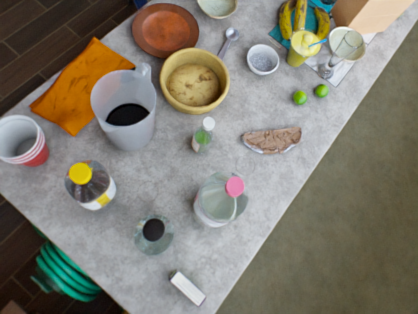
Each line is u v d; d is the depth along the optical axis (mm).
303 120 1096
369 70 1222
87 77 1008
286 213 1884
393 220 1989
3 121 782
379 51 1264
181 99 1029
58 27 2027
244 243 923
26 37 1966
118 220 884
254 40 1174
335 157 2067
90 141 944
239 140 1029
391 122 2238
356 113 2212
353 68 1212
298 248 1827
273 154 1034
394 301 1821
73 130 927
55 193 879
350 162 2074
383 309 1795
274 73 1141
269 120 1073
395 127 2230
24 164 828
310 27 1242
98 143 946
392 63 2425
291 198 994
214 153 999
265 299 1704
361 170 2068
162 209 915
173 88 1037
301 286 1759
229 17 1190
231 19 1188
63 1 2097
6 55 1904
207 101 1043
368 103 2259
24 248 1584
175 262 873
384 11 1169
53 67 1931
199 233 910
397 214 2008
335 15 1263
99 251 850
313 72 1172
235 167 996
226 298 1673
